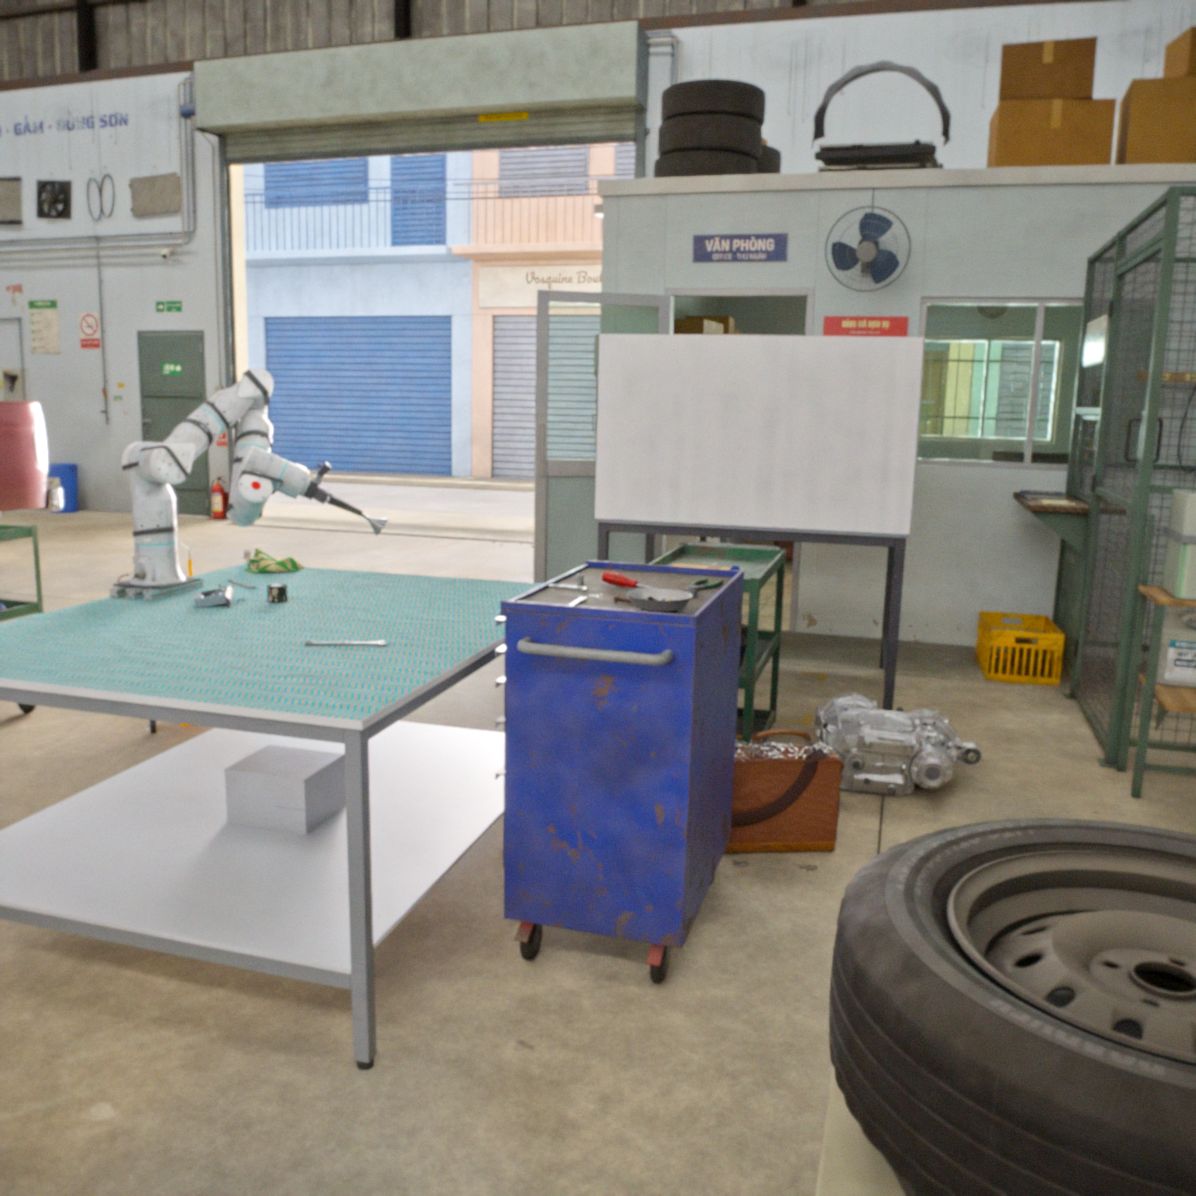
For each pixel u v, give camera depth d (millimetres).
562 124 9723
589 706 2404
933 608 6218
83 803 2949
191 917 2324
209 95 10327
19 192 11687
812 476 4455
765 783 3228
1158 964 1027
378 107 9838
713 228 6209
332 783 2899
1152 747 4023
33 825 2788
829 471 4434
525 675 2437
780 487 4496
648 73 9483
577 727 2422
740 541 9051
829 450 4419
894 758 3752
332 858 2644
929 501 6120
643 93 9371
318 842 2737
